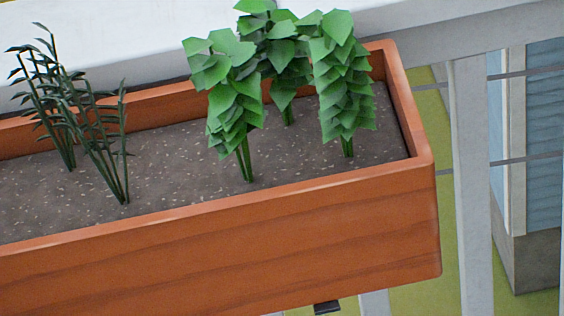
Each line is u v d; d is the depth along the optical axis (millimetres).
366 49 1059
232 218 1074
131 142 1181
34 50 1090
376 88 1186
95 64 1168
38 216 1132
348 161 1127
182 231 1075
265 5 1104
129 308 1132
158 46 1171
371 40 1254
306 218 1088
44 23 1217
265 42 1099
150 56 1171
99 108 1067
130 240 1073
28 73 1170
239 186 1124
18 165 1180
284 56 1091
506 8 1253
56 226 1121
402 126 1148
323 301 1169
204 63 1018
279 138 1158
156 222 1064
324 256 1126
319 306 1169
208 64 1017
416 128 1097
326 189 1068
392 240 1126
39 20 1221
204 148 1162
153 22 1196
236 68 1033
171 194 1128
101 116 1071
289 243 1107
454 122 1369
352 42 1020
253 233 1091
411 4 1177
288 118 1170
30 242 1066
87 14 1218
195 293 1133
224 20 1184
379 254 1136
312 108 1179
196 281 1122
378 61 1185
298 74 1113
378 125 1153
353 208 1089
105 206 1129
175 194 1128
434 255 1149
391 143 1135
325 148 1142
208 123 1066
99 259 1083
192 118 1197
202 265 1109
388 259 1142
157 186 1137
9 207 1144
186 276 1115
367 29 1189
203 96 1180
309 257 1124
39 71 1105
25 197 1150
